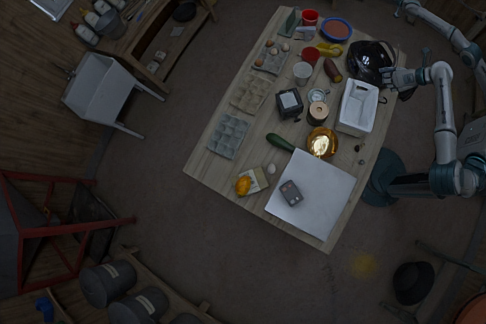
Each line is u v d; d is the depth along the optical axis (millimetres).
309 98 951
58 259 1478
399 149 1540
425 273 1218
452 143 339
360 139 880
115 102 1559
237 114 1039
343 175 635
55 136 1586
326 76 960
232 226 1798
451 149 340
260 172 910
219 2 2246
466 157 464
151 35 2079
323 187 645
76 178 1978
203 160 1046
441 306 1116
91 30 1403
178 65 2207
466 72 1377
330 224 622
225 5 2212
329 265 1551
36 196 1563
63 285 1259
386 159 1440
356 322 1385
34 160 1435
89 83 1598
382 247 1459
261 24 2043
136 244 2003
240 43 2061
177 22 2063
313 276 1568
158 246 1938
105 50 1394
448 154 344
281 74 1017
